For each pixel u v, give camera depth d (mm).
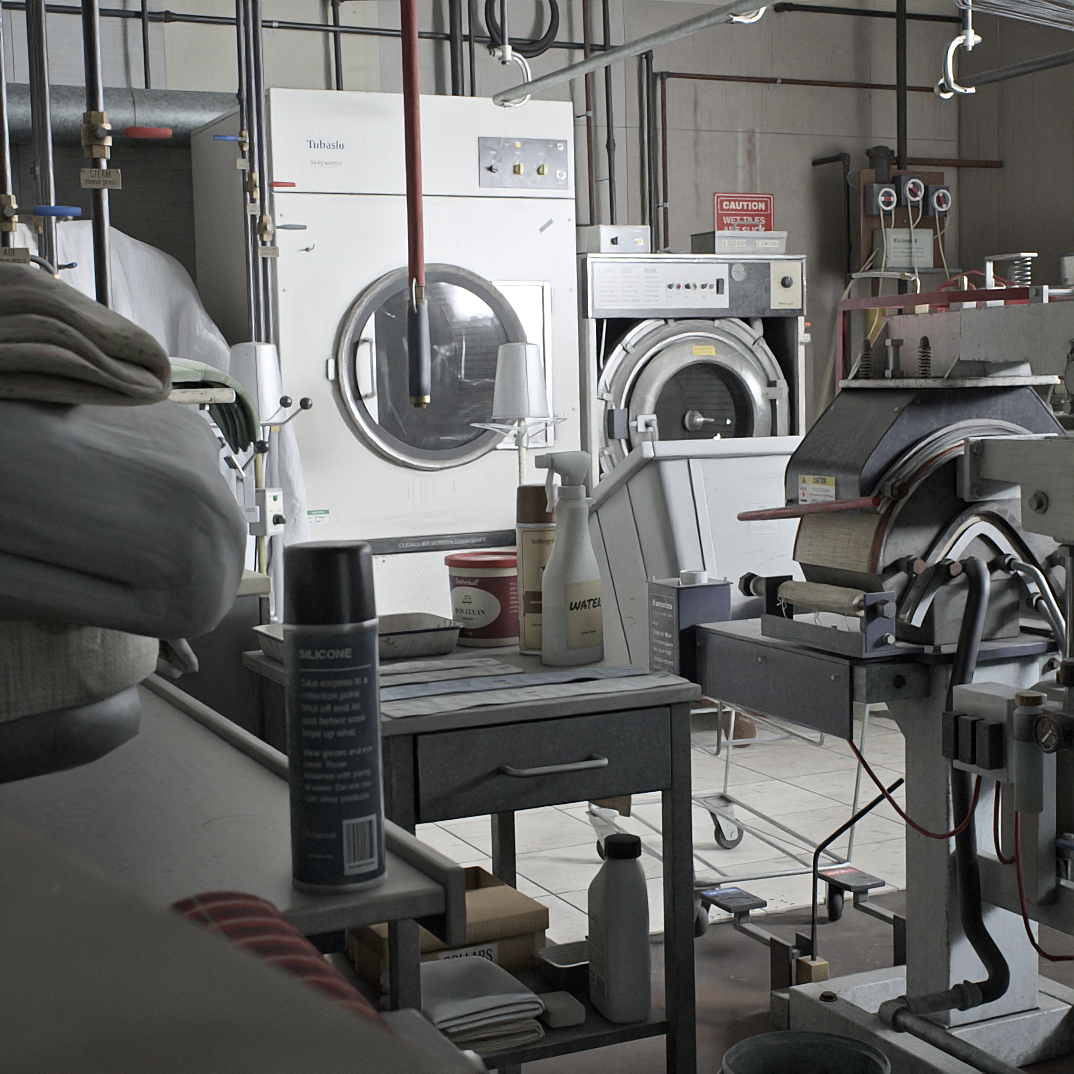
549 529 2432
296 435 5263
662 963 3316
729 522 3390
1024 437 2642
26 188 6254
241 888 1213
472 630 2534
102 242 2765
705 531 3370
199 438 1203
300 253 5226
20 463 1049
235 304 5628
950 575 2659
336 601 1177
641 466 3401
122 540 1055
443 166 5397
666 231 7277
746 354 6016
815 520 2785
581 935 3492
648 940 2228
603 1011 2245
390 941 2065
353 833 1194
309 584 1177
